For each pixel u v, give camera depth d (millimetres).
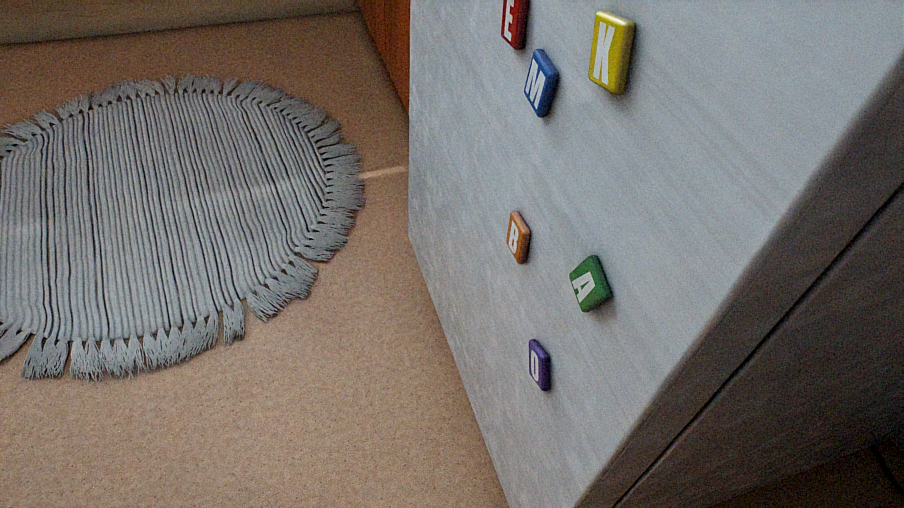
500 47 446
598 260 362
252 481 777
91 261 999
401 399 872
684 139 264
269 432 824
